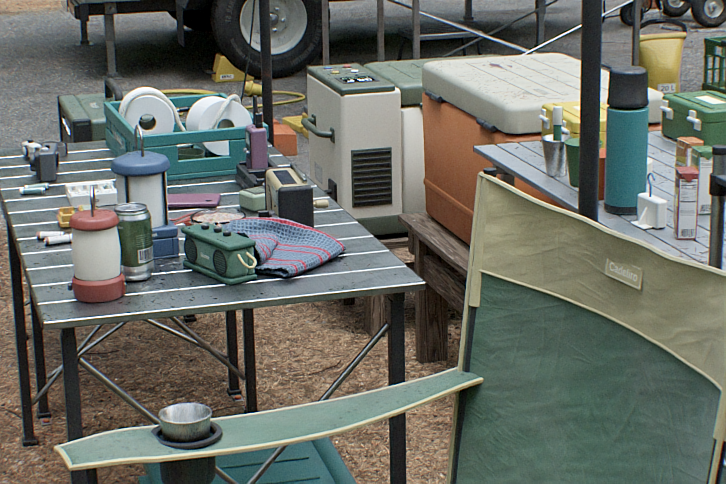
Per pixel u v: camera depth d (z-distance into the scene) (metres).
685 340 2.100
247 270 2.702
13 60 9.255
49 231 3.032
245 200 3.148
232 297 2.626
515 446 2.448
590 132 2.568
